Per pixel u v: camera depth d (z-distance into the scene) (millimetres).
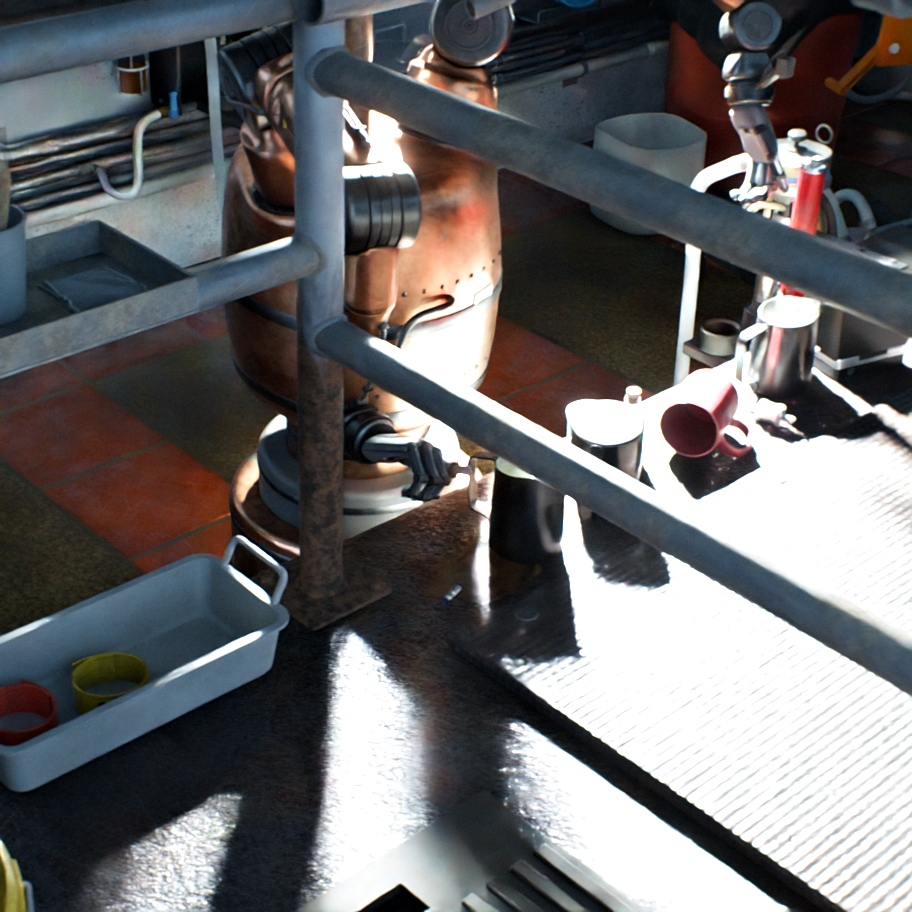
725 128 4778
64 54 1316
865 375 2321
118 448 3513
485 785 1574
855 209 4801
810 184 2197
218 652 1626
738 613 1795
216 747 1608
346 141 1819
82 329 1367
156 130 4037
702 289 4295
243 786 1562
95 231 1526
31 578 3099
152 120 3892
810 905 1454
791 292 2281
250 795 1552
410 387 1556
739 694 1676
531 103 4965
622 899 1438
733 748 1604
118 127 3920
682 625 1773
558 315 4136
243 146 2069
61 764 1553
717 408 2084
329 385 1683
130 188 4015
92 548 3190
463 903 1422
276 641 1692
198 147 4177
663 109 5417
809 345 2221
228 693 1679
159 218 4186
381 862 1467
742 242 1189
